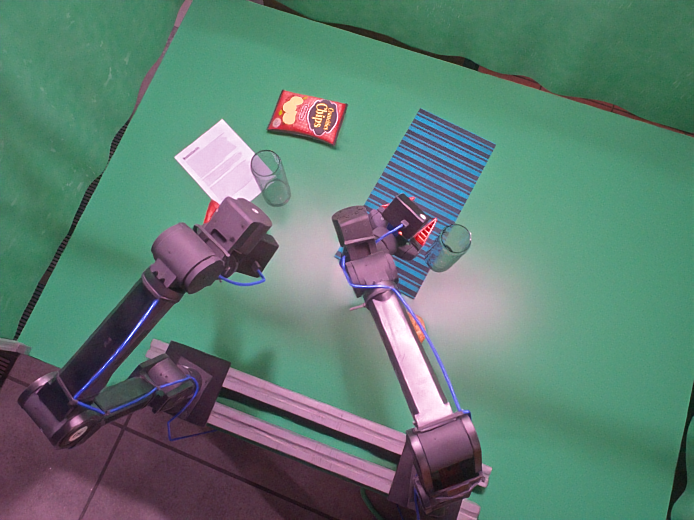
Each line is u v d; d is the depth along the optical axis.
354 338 1.185
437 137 1.305
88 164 1.236
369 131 1.313
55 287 1.223
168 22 1.365
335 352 1.178
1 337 1.154
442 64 1.357
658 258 1.223
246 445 1.900
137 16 1.233
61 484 1.874
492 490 1.103
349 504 1.847
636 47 1.129
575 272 1.217
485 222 1.250
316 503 1.849
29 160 1.068
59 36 1.027
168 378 0.975
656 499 1.096
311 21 1.394
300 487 1.862
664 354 1.169
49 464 1.891
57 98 1.079
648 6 1.020
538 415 1.140
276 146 1.305
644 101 1.263
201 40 1.383
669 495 1.097
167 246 0.654
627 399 1.146
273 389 1.120
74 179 1.226
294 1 1.368
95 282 1.224
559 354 1.171
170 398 0.942
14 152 1.022
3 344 1.132
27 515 1.850
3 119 0.975
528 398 1.149
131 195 1.277
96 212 1.267
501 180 1.276
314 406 1.111
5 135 0.991
